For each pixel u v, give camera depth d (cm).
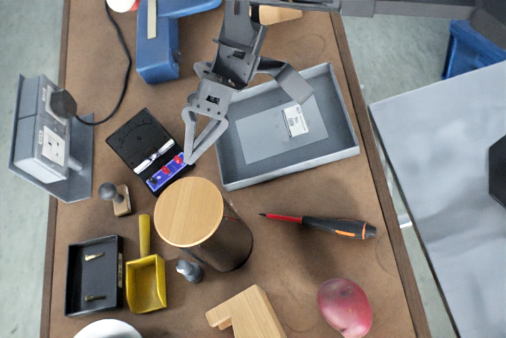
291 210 81.9
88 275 86.2
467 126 86.1
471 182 81.7
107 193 84.7
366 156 82.6
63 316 84.5
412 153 86.6
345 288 68.1
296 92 54.8
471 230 78.5
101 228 90.2
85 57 110.6
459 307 74.2
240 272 79.6
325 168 83.5
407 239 167.6
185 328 78.0
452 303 74.7
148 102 100.2
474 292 74.5
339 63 92.0
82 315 83.0
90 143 99.1
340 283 68.9
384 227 76.6
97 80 106.6
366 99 195.0
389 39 204.3
